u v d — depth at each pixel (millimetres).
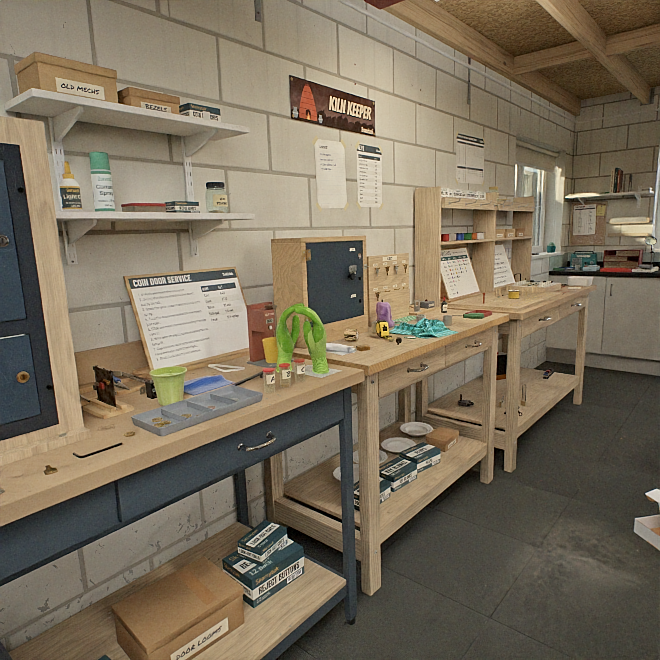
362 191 2471
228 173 1851
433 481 2218
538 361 4841
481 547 2111
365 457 1750
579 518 2298
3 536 856
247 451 1267
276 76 1981
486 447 2597
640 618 1703
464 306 2754
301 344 1892
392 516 1955
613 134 4784
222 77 1789
